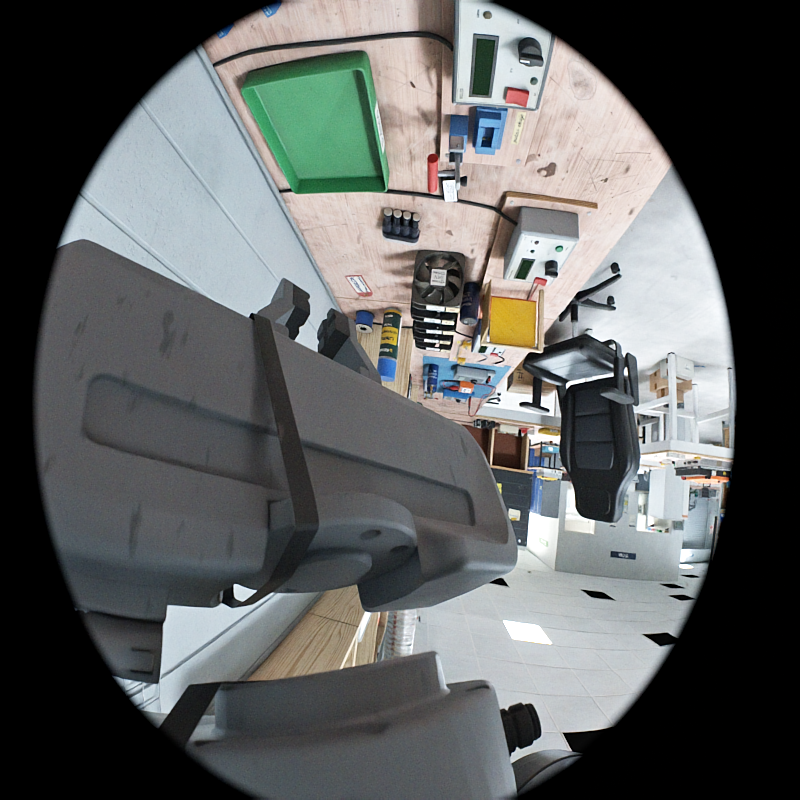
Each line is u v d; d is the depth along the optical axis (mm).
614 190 471
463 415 2579
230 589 103
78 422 55
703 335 2157
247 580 96
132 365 69
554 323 2602
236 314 102
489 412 2550
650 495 4242
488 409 2555
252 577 95
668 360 2592
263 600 759
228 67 383
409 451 129
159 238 371
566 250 547
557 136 416
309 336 893
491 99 335
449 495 138
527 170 484
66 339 60
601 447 1935
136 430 66
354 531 81
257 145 519
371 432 118
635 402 1768
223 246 498
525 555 9608
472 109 399
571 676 3178
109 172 279
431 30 322
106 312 70
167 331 80
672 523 7710
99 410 62
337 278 917
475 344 1029
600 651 3762
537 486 8898
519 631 4274
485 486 154
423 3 291
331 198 625
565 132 406
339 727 52
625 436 1762
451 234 668
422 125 449
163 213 370
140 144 311
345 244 762
